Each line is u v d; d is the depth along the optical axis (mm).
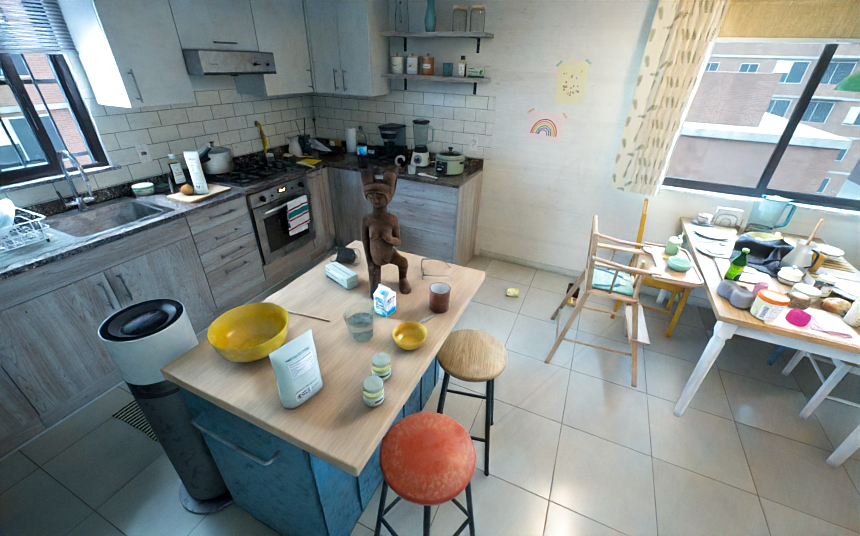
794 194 2536
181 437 1380
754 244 2201
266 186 2694
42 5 1864
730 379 2352
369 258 1444
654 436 1975
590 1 2469
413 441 1211
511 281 3322
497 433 1964
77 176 2150
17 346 1670
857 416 2127
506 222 3454
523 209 3327
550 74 2759
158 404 1275
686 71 2302
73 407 1985
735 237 2477
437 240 3170
